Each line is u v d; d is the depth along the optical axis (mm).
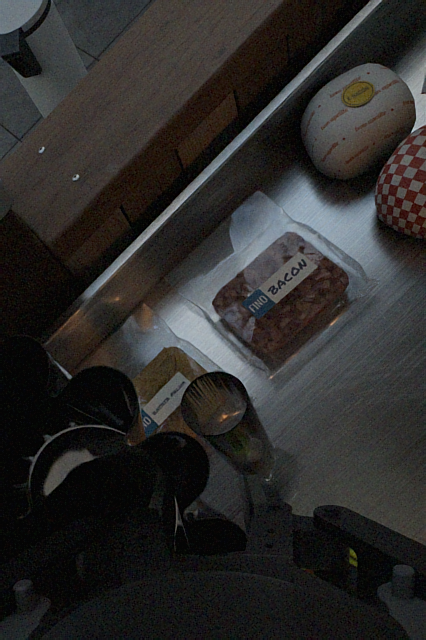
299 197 552
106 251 580
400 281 489
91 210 502
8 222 460
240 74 503
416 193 448
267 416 500
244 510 193
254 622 56
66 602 137
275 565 102
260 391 509
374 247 507
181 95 490
